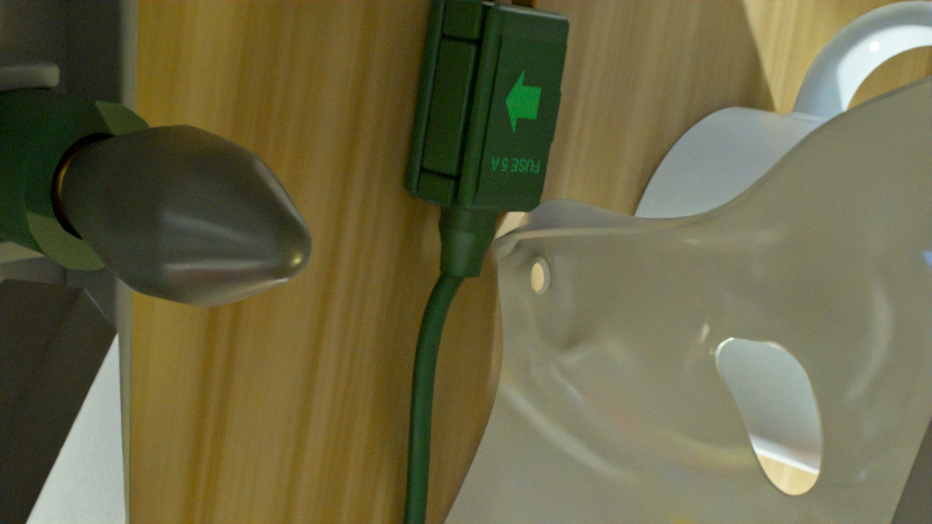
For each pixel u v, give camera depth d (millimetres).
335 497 323
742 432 328
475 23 293
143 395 279
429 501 345
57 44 240
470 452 351
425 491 334
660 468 341
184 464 291
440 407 339
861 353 318
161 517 291
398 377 326
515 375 345
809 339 313
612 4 342
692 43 367
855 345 317
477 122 295
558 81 306
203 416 291
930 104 278
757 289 310
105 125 200
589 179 354
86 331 76
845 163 295
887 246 306
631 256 327
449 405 341
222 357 290
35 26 237
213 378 290
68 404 71
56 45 240
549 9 327
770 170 296
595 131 350
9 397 69
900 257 307
